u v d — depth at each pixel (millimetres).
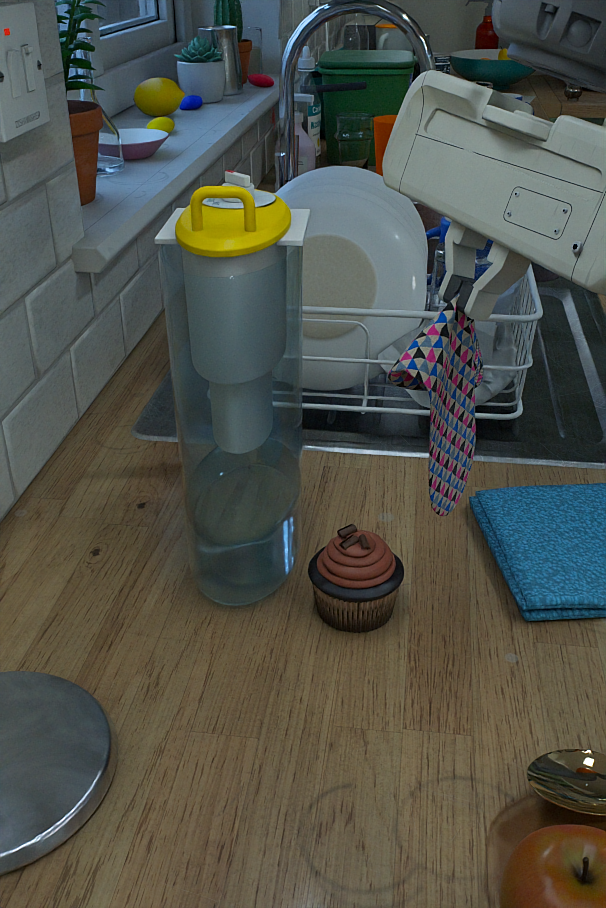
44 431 811
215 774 516
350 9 1280
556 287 1217
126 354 1028
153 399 929
